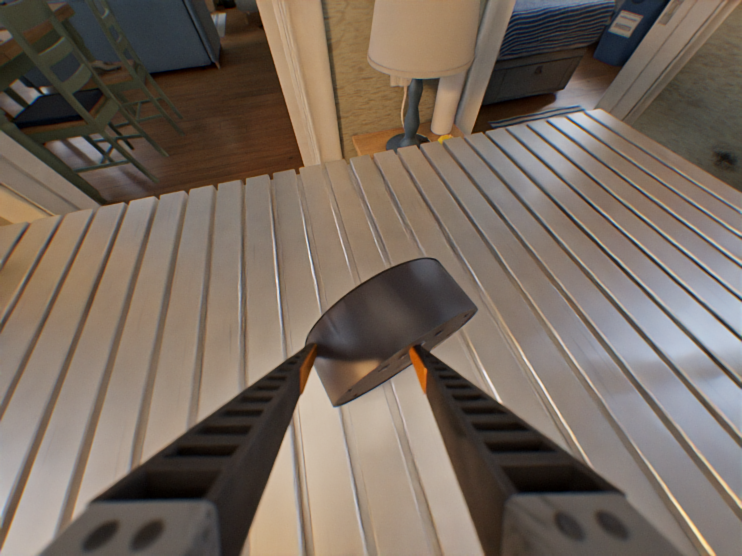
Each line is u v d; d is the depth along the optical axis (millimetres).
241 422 75
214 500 50
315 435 212
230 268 309
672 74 983
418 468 198
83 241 341
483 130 2053
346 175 403
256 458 69
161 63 2727
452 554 172
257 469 70
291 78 765
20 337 267
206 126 2218
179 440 67
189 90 2643
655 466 194
